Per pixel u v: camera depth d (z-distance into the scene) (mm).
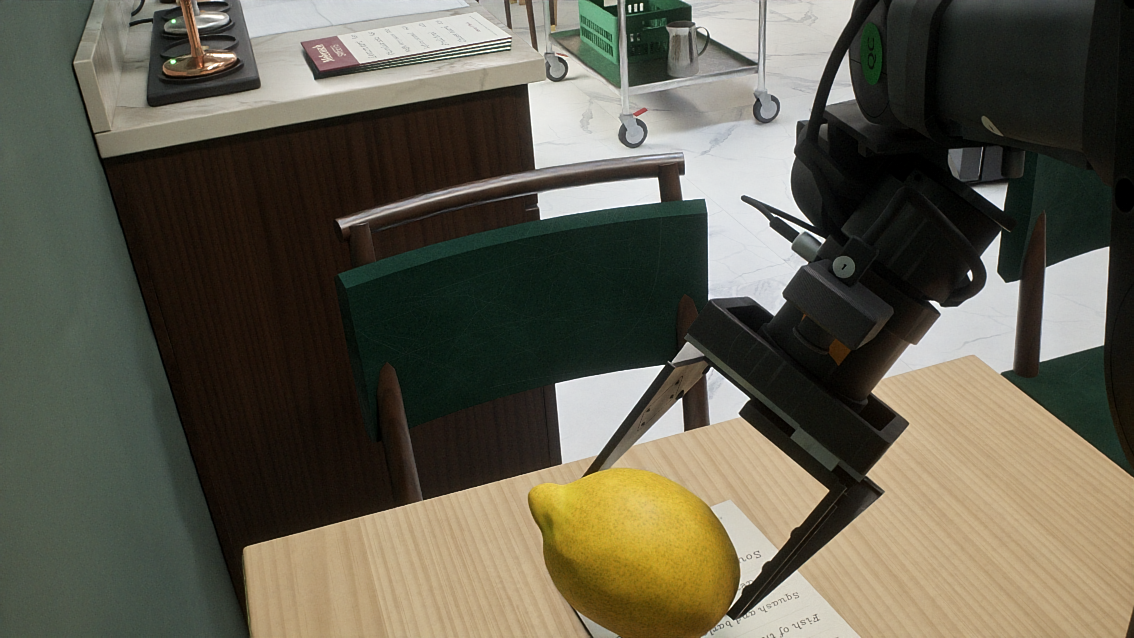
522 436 1506
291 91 1197
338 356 1352
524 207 1338
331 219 1263
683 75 3519
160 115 1158
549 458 1544
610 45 3701
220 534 1420
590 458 844
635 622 440
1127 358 237
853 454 439
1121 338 239
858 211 461
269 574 752
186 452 1313
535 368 1183
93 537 730
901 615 676
